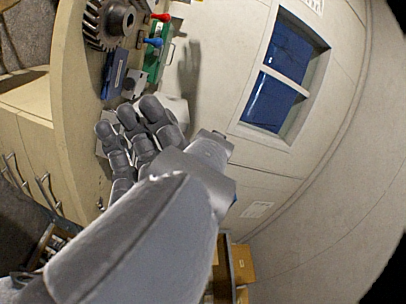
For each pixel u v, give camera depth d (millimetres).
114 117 293
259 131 938
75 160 232
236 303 626
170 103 552
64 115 174
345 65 486
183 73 718
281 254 906
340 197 583
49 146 232
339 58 483
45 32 558
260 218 1308
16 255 444
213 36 611
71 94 177
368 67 361
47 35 586
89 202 328
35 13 405
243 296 724
